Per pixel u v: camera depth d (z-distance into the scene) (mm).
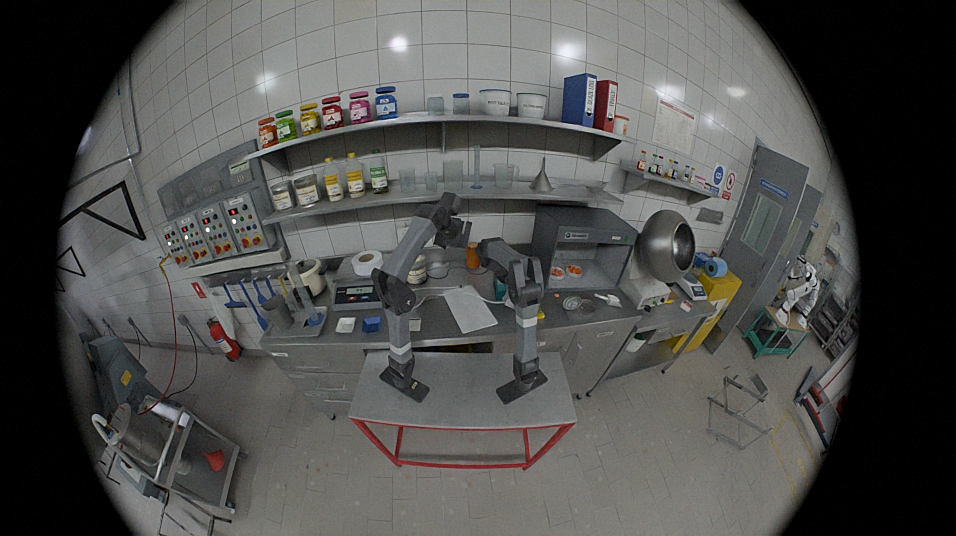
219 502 705
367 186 1102
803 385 866
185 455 795
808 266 808
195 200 888
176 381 1446
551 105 920
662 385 1563
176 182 788
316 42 620
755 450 786
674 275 943
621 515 884
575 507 998
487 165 1107
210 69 503
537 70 810
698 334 1565
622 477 1080
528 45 731
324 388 1096
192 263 1046
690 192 1188
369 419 737
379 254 1171
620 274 1122
